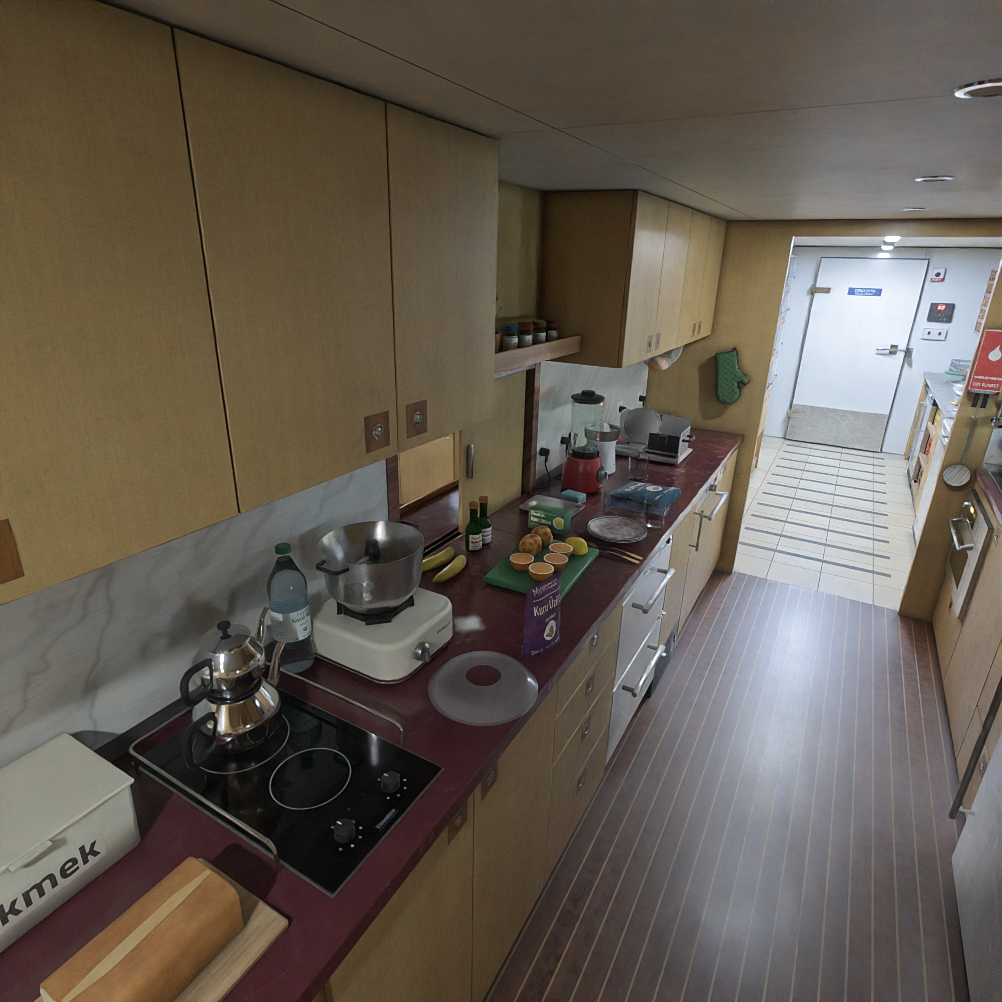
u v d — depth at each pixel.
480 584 1.847
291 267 0.893
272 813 1.062
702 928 1.795
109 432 0.716
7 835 0.865
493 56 0.773
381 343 1.095
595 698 1.905
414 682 1.411
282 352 0.909
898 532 4.569
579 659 1.675
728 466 3.424
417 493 4.559
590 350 2.309
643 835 2.084
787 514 4.851
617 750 2.446
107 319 0.690
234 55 0.757
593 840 2.061
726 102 0.959
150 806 1.077
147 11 0.658
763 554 4.160
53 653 1.039
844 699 2.771
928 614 3.392
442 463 4.356
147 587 1.164
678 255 2.621
